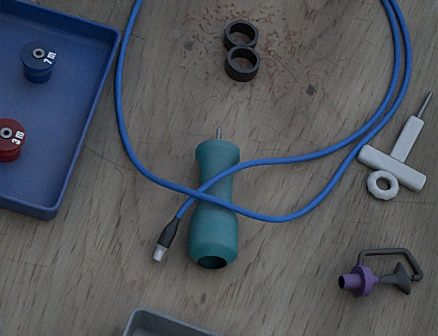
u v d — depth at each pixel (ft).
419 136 2.633
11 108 2.483
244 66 2.652
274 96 2.623
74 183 2.428
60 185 2.405
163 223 2.414
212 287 2.358
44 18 2.580
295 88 2.644
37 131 2.465
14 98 2.497
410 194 2.550
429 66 2.740
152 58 2.622
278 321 2.344
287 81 2.651
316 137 2.586
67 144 2.461
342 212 2.498
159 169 2.478
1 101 2.488
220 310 2.335
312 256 2.432
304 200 2.498
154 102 2.562
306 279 2.402
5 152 2.387
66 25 2.582
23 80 2.524
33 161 2.427
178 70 2.617
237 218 2.356
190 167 2.493
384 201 2.530
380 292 2.415
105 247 2.365
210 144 2.415
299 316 2.357
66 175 2.411
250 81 2.634
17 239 2.342
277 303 2.364
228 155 2.416
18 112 2.481
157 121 2.539
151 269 2.356
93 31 2.576
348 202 2.513
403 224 2.508
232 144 2.425
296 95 2.635
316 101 2.635
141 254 2.370
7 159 2.400
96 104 2.462
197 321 2.315
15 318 2.256
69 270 2.326
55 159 2.438
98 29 2.567
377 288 2.419
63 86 2.533
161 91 2.580
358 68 2.703
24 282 2.297
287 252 2.427
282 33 2.719
